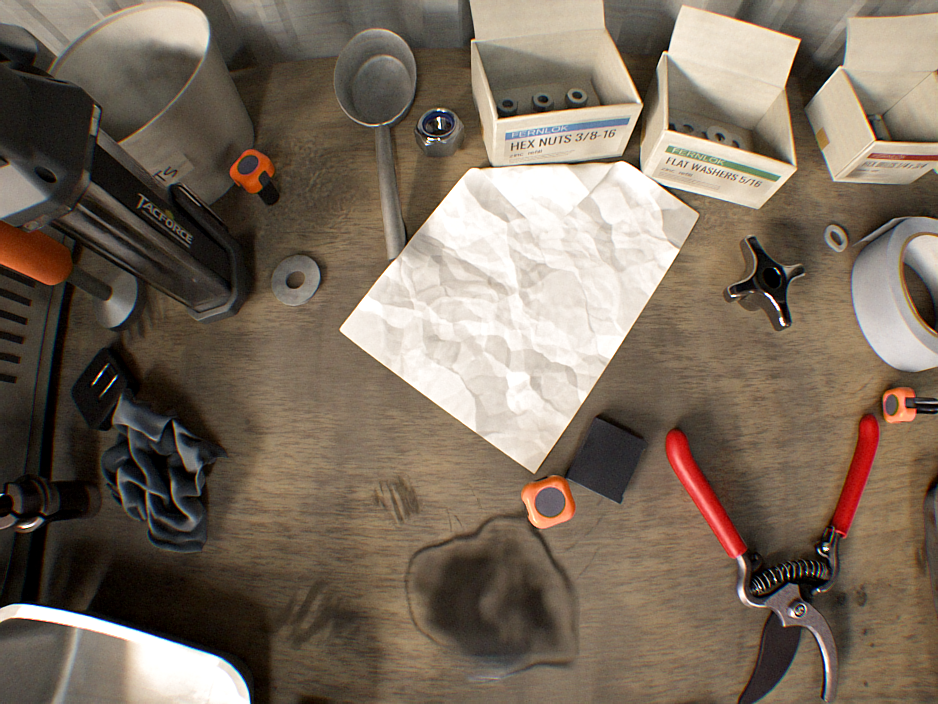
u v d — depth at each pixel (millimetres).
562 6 298
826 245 340
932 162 320
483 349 319
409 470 303
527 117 292
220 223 302
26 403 276
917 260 326
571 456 305
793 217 345
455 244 336
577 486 301
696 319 325
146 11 268
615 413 311
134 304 313
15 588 259
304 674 270
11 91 135
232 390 313
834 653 258
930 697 262
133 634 227
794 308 328
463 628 279
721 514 280
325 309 326
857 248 340
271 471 301
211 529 291
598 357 318
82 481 284
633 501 298
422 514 296
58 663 259
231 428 307
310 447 305
